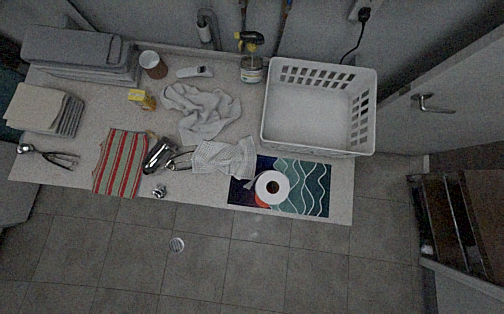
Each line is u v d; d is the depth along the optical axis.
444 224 1.494
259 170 0.808
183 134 0.828
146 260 1.592
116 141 0.818
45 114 0.733
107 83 0.860
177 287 1.559
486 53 0.585
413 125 1.111
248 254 1.603
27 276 1.575
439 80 0.710
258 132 0.836
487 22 0.711
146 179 0.801
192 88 0.805
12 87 1.579
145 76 0.878
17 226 1.636
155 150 0.736
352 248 1.614
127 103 0.856
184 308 1.535
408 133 1.238
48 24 1.011
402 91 0.824
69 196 1.676
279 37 0.802
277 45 0.848
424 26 0.738
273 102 0.857
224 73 0.882
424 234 1.608
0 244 1.608
